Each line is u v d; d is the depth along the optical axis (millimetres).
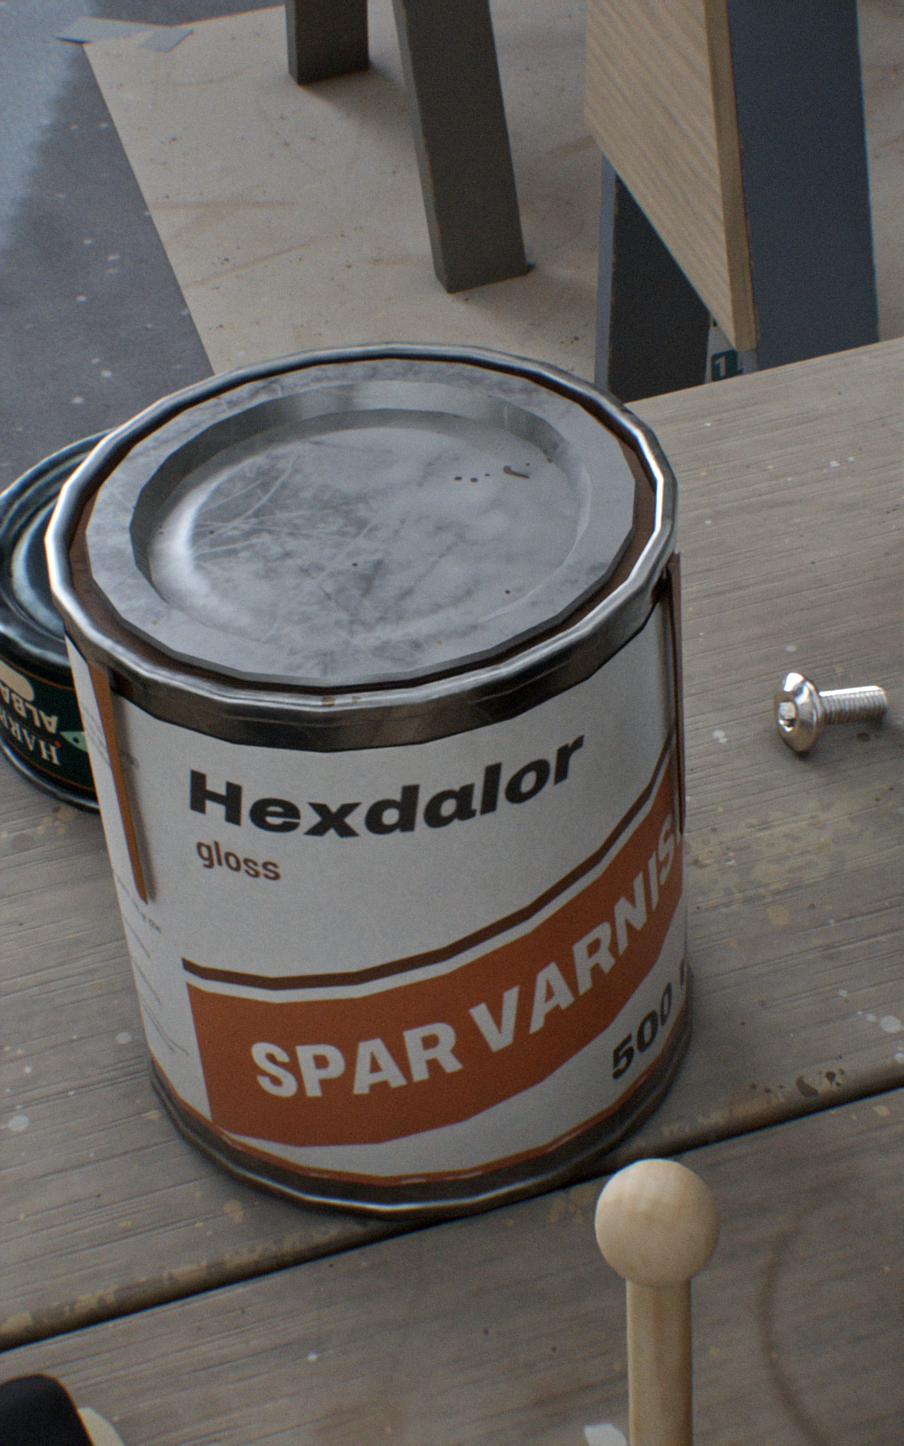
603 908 390
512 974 386
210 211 2376
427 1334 396
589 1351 391
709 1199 271
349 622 369
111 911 473
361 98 2520
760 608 524
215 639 364
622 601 364
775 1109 427
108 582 376
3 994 459
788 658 512
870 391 579
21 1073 444
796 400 579
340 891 372
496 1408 385
